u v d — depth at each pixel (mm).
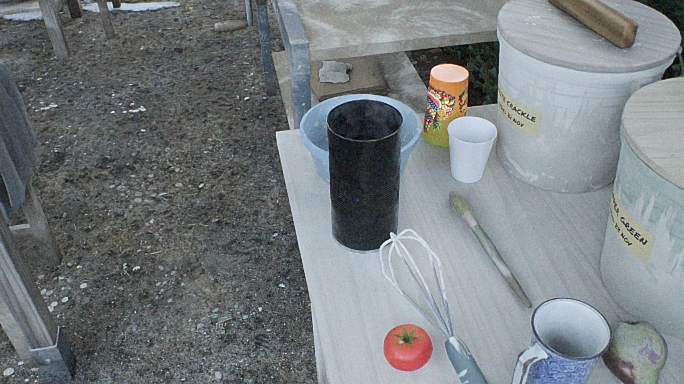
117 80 2890
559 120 917
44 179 2316
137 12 3494
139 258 1986
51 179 2315
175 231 2081
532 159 991
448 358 770
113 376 1645
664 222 693
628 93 873
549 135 942
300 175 1062
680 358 761
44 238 1887
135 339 1739
